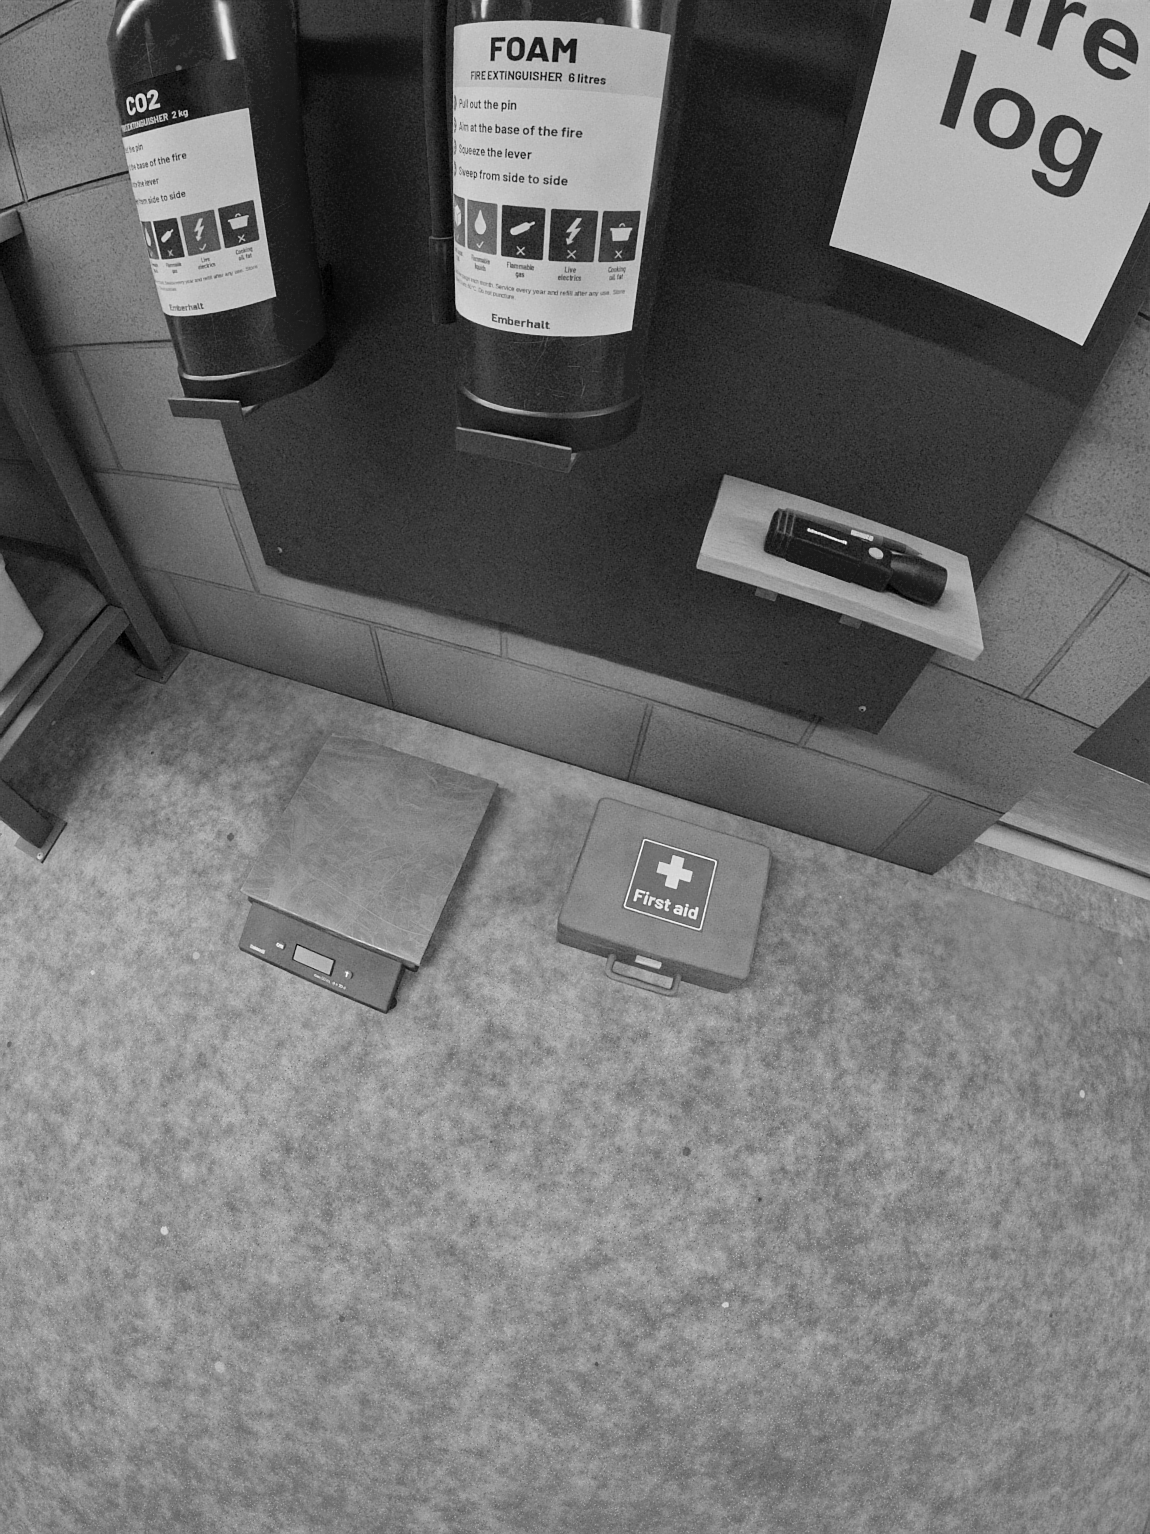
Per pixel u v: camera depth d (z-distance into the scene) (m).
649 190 0.305
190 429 0.733
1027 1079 0.874
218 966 0.889
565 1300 0.691
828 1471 0.550
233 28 0.227
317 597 0.961
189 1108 0.771
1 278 0.513
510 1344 0.653
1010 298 0.344
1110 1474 0.471
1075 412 0.411
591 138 0.264
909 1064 0.889
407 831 0.993
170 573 1.018
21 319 0.603
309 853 0.958
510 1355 0.644
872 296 0.408
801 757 0.929
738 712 0.895
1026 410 0.430
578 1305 0.689
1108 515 0.482
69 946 0.867
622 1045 0.889
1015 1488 0.494
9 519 1.015
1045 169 0.259
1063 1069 0.882
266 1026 0.852
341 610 0.971
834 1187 0.787
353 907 0.919
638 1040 0.894
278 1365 0.596
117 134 0.387
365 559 0.837
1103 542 0.505
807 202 0.364
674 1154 0.809
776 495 0.578
